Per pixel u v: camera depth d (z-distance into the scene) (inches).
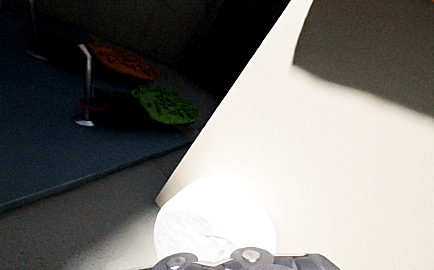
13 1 15.81
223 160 5.32
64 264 4.78
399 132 3.11
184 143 12.92
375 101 3.20
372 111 3.25
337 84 3.46
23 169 5.45
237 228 3.54
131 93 11.26
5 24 11.18
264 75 4.20
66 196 6.10
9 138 5.92
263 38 33.63
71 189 6.38
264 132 4.46
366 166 3.45
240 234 3.46
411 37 2.83
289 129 4.11
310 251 4.38
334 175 3.78
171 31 31.52
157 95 12.45
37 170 5.66
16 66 8.81
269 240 4.00
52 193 5.71
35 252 4.63
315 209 4.13
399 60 2.95
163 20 28.71
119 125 10.01
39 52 10.47
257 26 33.82
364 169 3.48
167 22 29.55
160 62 33.54
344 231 3.88
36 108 7.53
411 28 2.81
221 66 39.60
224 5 36.61
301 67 3.75
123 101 9.39
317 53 3.55
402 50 2.91
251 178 4.91
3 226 4.66
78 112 8.86
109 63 12.86
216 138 5.31
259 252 1.99
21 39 10.93
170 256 2.07
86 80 7.15
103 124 9.27
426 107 2.88
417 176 3.09
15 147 5.81
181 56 38.46
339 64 3.39
